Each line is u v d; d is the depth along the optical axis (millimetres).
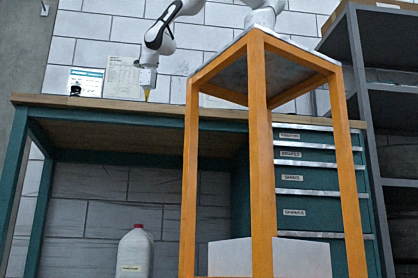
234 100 1489
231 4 2672
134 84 2339
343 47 2453
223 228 2105
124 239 1732
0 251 1376
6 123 2151
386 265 1577
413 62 2595
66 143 2007
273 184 1451
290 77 1381
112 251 1984
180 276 1160
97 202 2061
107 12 2498
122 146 2030
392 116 2261
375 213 1675
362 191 1631
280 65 1307
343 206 1137
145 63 1862
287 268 1006
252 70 1075
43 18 2423
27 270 1830
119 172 2136
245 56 1261
